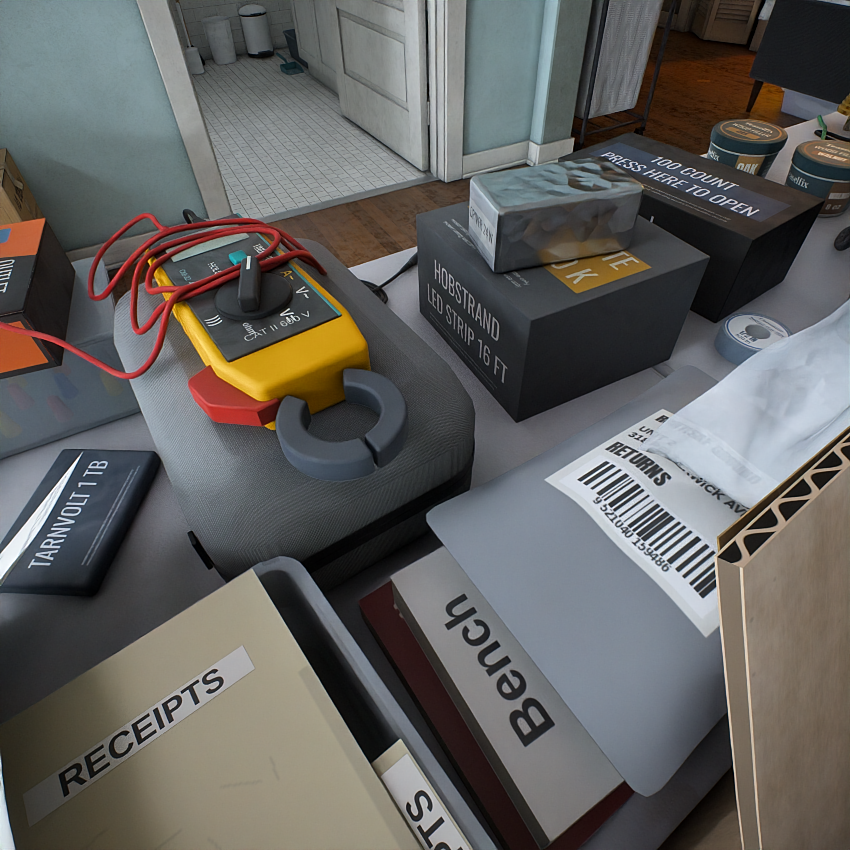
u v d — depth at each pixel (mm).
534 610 238
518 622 238
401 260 596
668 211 492
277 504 247
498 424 426
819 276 553
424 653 286
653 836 249
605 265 395
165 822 186
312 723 206
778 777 79
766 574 63
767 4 2675
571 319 371
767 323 472
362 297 341
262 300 271
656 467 266
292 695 213
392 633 294
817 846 94
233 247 316
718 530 242
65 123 1688
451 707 268
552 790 219
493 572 253
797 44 2597
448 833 185
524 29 2167
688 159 554
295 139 2843
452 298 450
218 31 3723
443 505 283
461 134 2315
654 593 228
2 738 205
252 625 232
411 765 199
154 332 319
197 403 257
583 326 383
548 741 231
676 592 227
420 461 279
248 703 211
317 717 207
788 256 515
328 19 2947
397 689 295
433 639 261
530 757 227
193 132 1849
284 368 244
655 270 389
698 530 242
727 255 466
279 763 197
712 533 241
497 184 378
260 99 3309
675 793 260
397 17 2195
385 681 298
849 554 75
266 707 210
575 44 2225
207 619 235
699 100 3080
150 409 295
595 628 227
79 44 1586
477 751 255
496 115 2353
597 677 218
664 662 215
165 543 361
